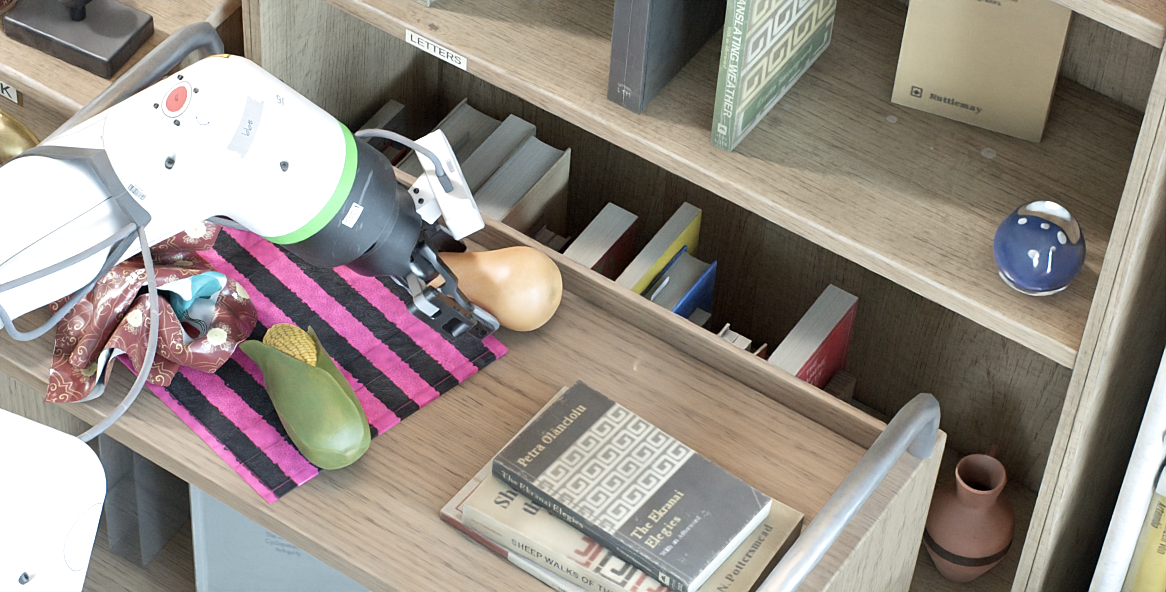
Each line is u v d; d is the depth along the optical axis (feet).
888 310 8.369
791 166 7.101
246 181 6.461
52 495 5.208
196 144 6.397
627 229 8.160
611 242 8.118
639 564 6.598
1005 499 8.103
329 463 6.813
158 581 7.914
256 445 6.954
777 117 7.222
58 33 7.634
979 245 6.943
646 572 6.599
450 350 7.200
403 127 8.591
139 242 6.630
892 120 7.236
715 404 7.148
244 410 7.029
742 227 8.514
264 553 7.447
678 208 8.631
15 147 7.851
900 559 7.096
